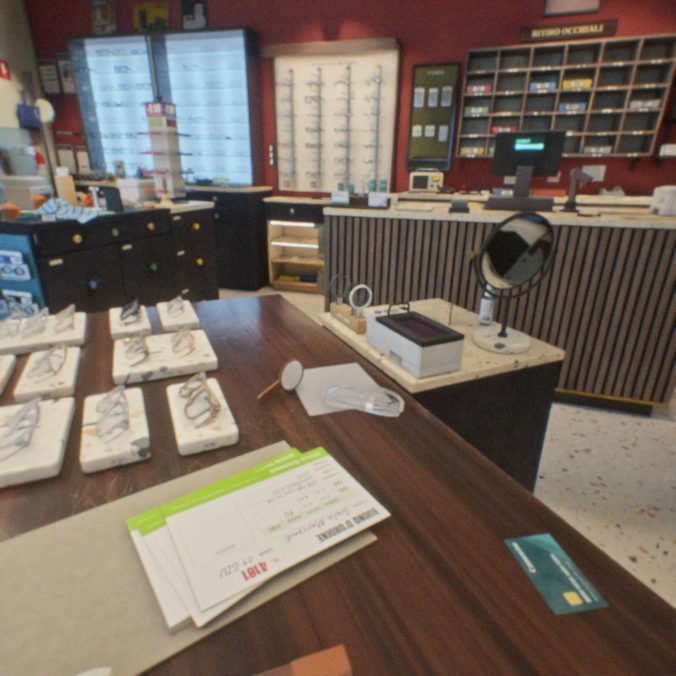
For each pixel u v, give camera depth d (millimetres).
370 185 2257
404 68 3556
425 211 2167
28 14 4394
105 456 578
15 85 4228
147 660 364
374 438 661
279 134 4013
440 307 1316
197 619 384
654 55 3076
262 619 399
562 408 2251
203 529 475
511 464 1079
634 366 2095
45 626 390
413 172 3790
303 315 1197
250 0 3739
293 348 981
